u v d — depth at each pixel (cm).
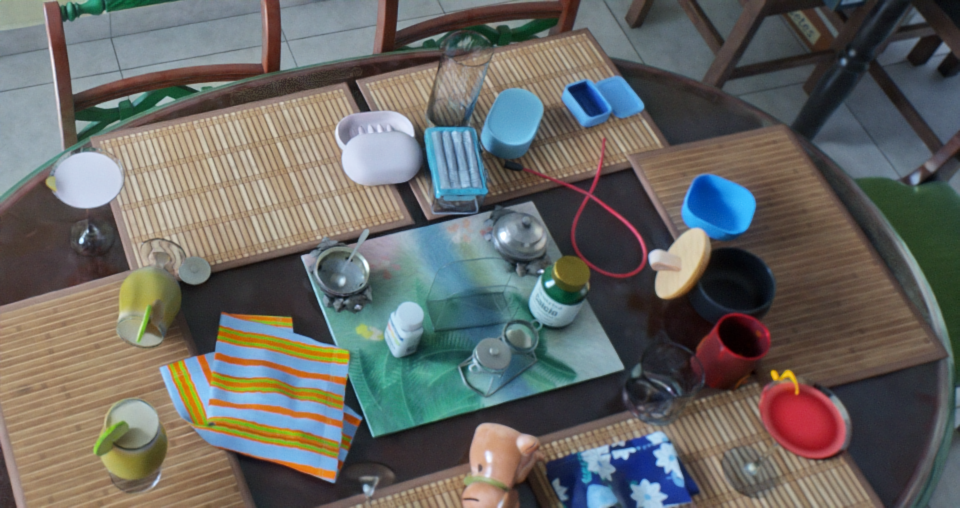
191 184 190.3
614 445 165.5
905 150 296.8
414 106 201.6
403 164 189.2
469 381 170.5
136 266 180.8
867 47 268.6
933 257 221.4
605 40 316.3
